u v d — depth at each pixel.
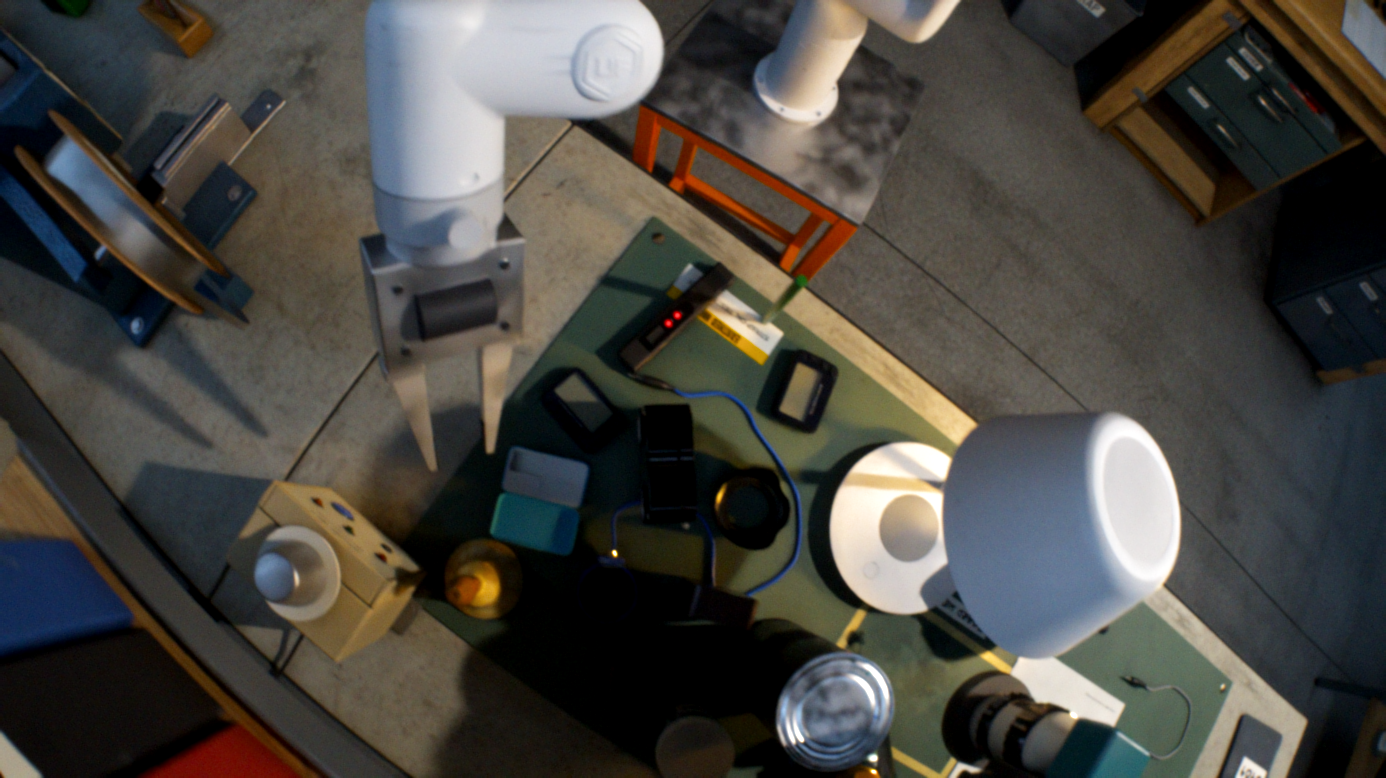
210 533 0.640
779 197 1.802
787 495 0.738
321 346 0.698
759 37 0.963
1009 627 0.435
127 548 0.237
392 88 0.296
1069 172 1.983
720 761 0.590
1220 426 1.908
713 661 0.694
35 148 0.415
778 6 0.980
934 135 1.920
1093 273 1.921
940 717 0.714
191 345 0.673
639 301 0.754
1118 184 2.014
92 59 0.711
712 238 0.784
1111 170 2.020
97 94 0.704
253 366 0.682
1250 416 1.943
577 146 0.782
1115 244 1.960
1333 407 2.043
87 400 0.637
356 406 0.692
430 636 0.660
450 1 0.279
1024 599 0.421
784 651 0.572
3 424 0.597
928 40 1.996
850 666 0.517
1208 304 1.993
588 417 0.710
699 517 0.717
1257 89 1.456
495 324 0.431
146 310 0.653
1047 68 2.064
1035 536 0.411
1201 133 2.048
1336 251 1.735
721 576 0.712
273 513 0.522
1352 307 1.696
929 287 1.818
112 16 0.728
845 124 0.953
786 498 0.713
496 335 0.437
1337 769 1.753
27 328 0.635
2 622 0.153
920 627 0.730
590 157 0.782
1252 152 1.624
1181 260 2.005
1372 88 1.166
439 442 0.699
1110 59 2.142
